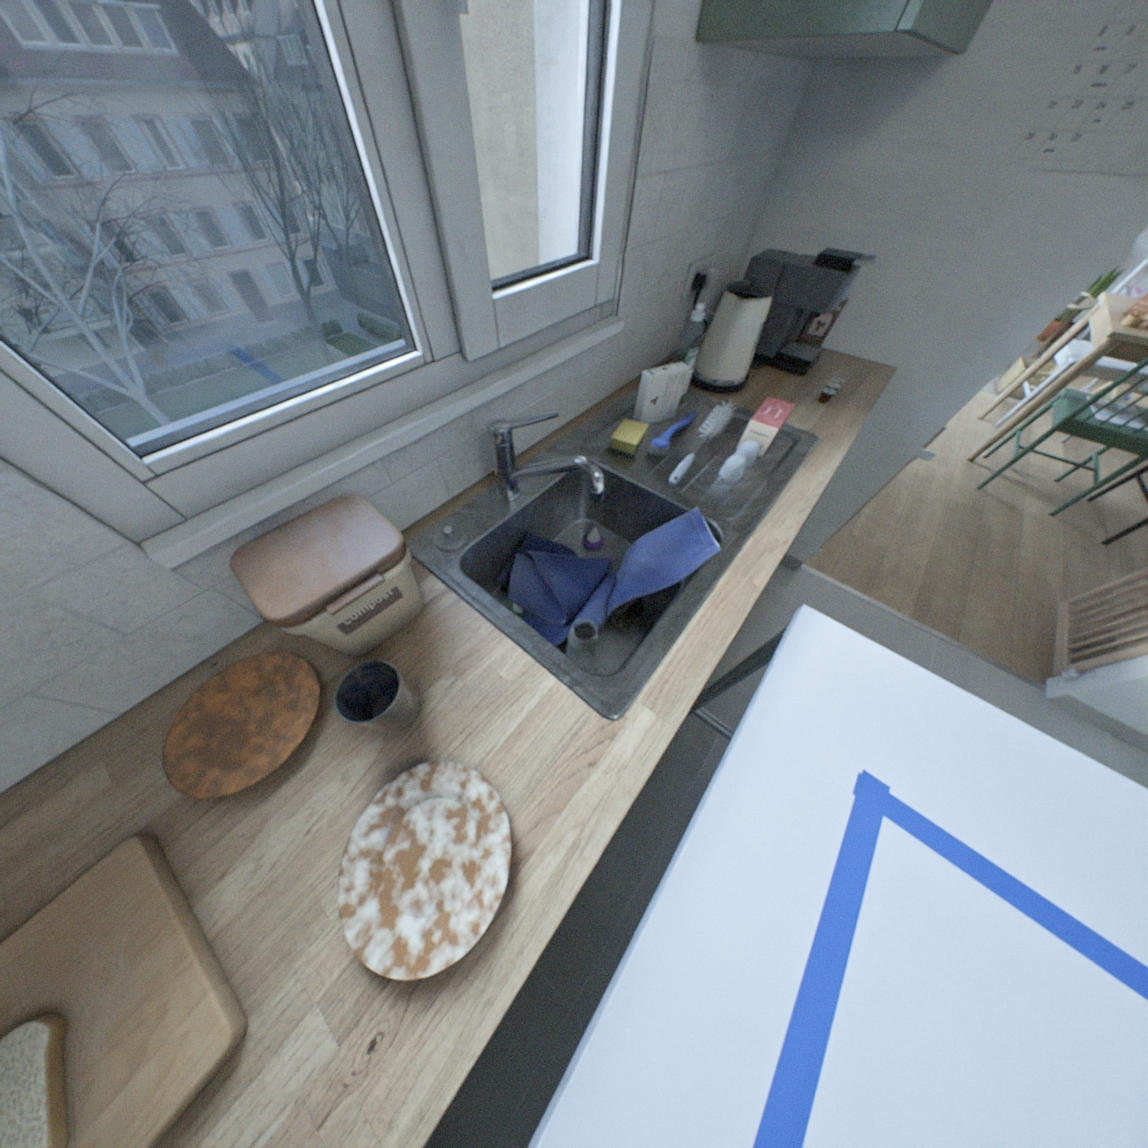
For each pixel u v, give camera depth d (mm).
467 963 336
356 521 452
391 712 472
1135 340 1657
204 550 417
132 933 331
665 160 658
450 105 375
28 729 400
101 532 357
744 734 515
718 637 540
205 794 399
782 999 364
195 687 490
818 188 966
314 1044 307
